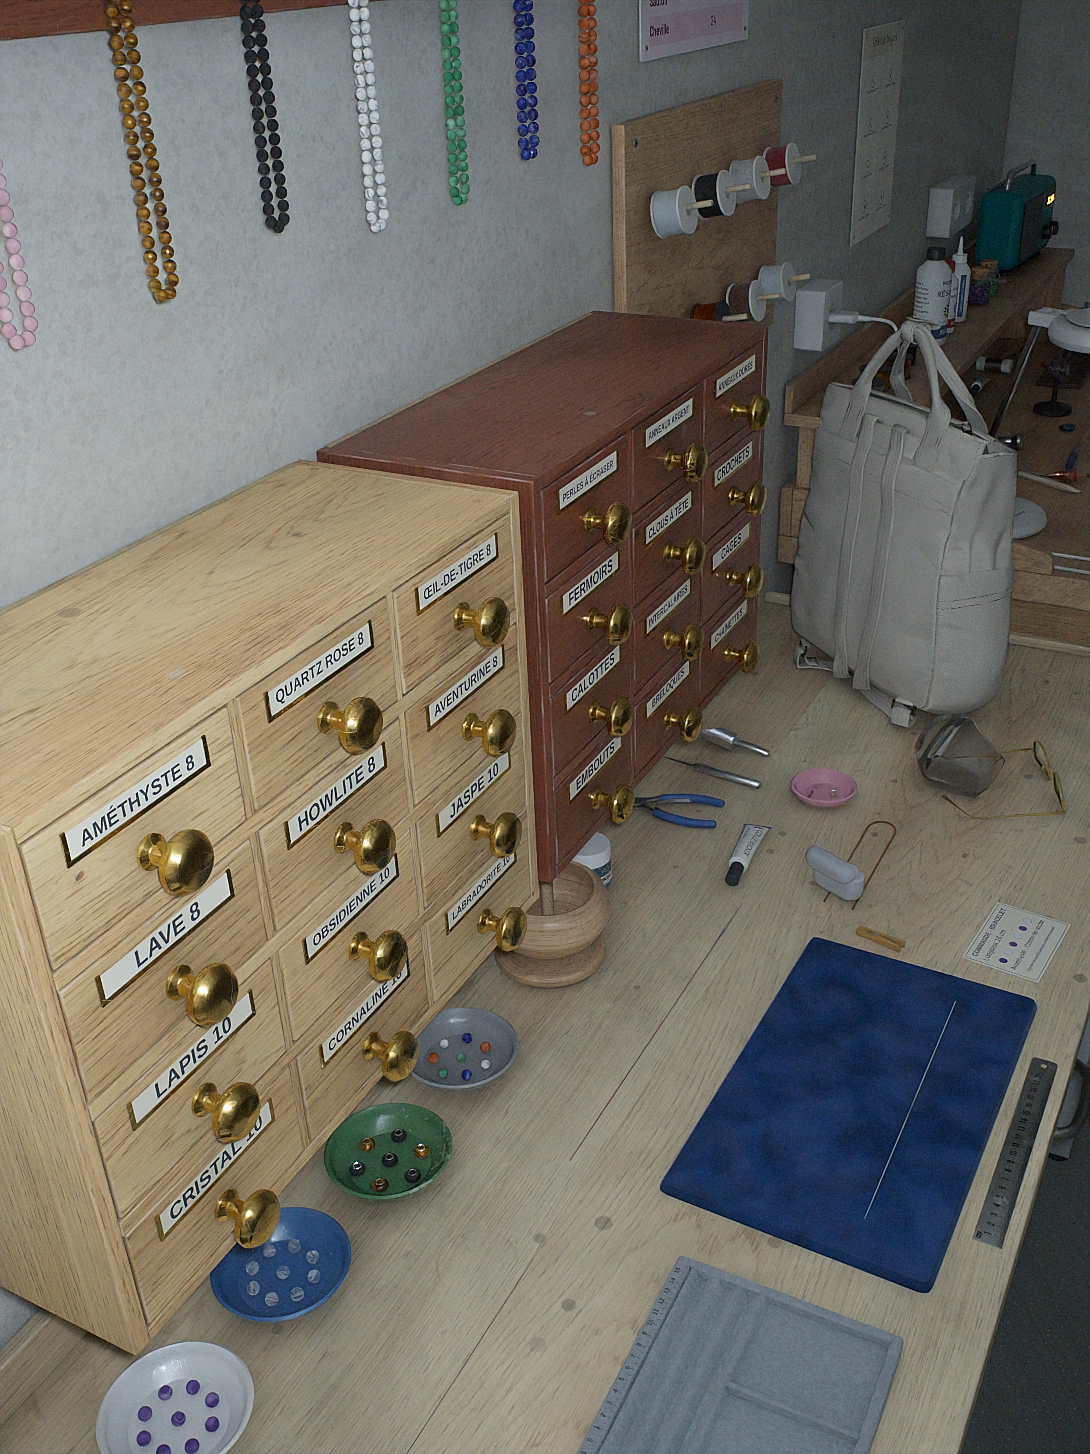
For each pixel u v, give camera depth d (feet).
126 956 2.356
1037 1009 4.265
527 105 3.804
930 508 5.321
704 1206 3.646
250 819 2.589
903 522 5.442
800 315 6.603
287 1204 3.719
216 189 3.080
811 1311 3.322
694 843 5.106
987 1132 3.818
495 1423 3.149
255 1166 2.837
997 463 5.203
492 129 4.005
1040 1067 4.047
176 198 2.980
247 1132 2.601
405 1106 3.923
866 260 7.454
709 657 4.626
